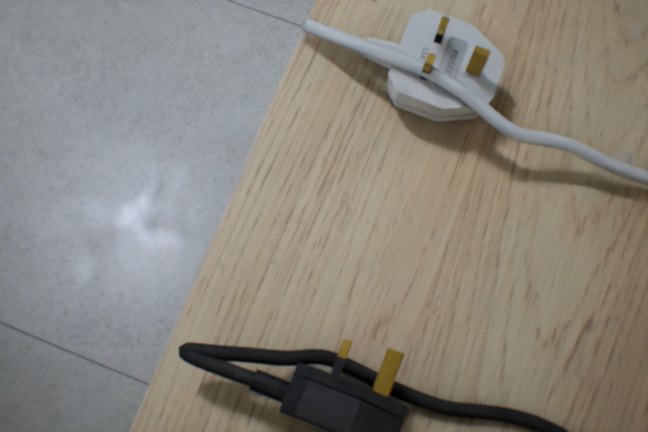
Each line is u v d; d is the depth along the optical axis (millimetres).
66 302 1339
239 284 464
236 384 449
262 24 1490
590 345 463
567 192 488
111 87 1445
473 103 465
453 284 470
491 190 486
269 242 472
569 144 471
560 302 469
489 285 470
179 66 1461
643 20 522
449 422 448
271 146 487
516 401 453
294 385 405
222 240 471
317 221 476
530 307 468
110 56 1461
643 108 505
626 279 475
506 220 481
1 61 1450
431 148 492
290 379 451
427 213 480
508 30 515
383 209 480
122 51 1465
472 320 464
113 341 1325
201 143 1424
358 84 501
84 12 1483
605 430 450
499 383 455
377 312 463
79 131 1420
